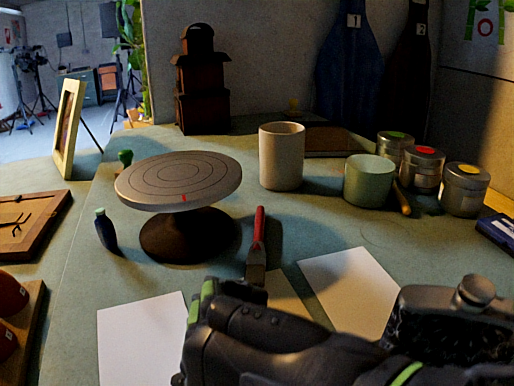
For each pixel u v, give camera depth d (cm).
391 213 50.6
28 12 520.5
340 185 60.7
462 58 118.6
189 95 87.7
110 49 619.0
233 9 99.1
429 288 17.1
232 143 85.1
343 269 38.6
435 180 54.7
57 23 554.5
